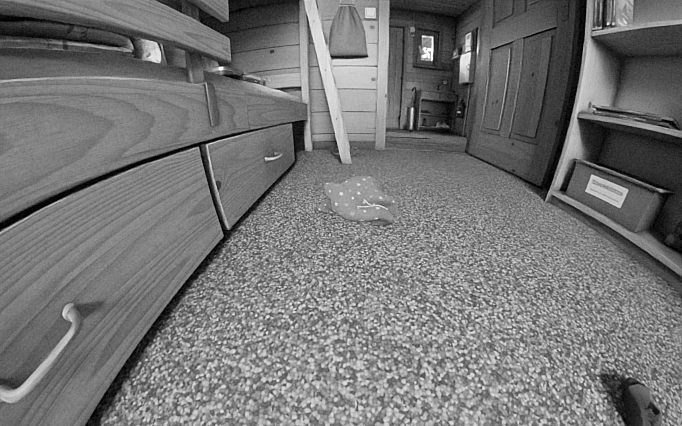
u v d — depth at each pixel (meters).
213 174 0.398
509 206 0.657
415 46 3.223
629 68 0.357
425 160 1.295
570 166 0.609
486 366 0.206
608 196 0.434
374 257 0.426
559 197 0.628
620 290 0.254
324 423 0.164
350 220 0.569
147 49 0.316
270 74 1.331
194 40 0.279
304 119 1.312
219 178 0.420
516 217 0.578
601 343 0.181
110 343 0.147
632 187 0.348
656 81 0.270
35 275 0.080
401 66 3.424
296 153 1.484
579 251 0.394
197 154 0.340
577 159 0.544
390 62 3.402
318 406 0.181
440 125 3.701
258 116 0.610
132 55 0.297
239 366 0.214
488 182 0.911
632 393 0.088
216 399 0.172
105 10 0.110
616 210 0.406
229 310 0.293
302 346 0.249
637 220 0.334
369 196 0.582
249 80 0.903
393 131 3.373
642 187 0.315
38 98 0.074
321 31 0.831
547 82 0.724
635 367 0.125
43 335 0.076
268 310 0.300
